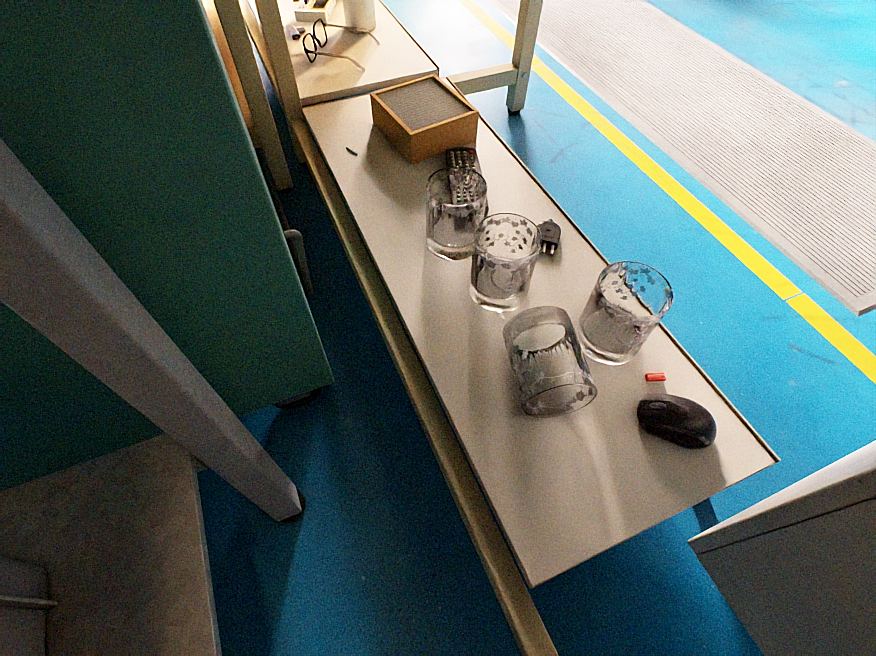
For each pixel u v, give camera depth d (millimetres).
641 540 631
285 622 577
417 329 658
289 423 727
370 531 637
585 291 699
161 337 318
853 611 253
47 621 339
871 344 813
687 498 526
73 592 349
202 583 353
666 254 936
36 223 208
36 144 281
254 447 483
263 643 564
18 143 277
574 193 1042
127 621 339
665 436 558
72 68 259
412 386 630
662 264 920
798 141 1150
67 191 308
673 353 637
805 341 817
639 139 1160
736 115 1215
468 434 569
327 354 799
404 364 650
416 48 1134
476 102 1255
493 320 668
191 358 484
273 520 645
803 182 1060
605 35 1473
